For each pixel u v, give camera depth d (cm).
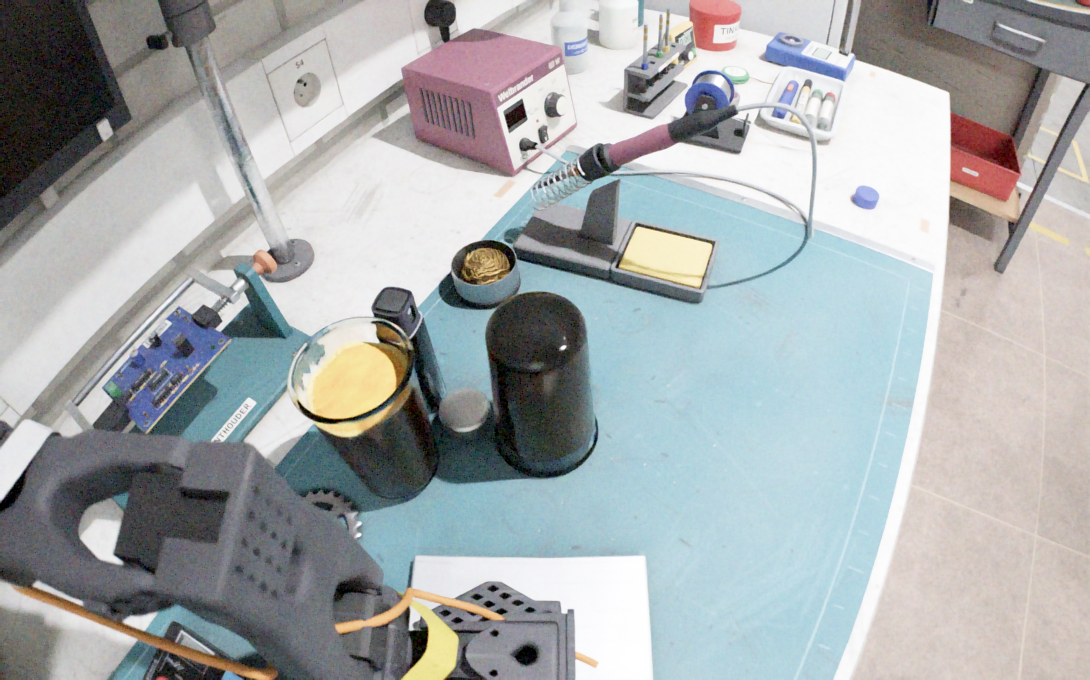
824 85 77.8
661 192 63.5
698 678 32.9
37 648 33.6
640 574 36.8
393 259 59.7
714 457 43.1
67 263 41.5
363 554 24.0
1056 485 112.2
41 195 38.6
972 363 138.9
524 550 39.5
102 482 17.1
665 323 51.7
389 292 39.8
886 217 59.8
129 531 14.8
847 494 40.0
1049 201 182.5
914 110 74.9
